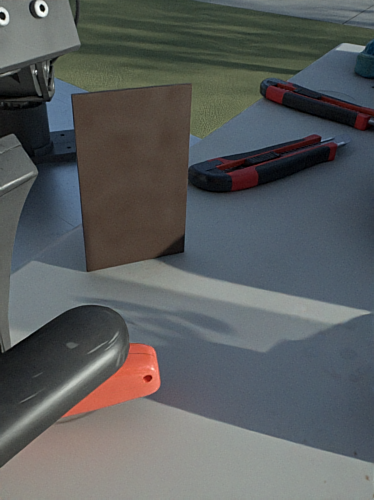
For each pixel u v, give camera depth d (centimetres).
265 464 24.6
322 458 25.0
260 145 53.2
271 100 63.3
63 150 65.7
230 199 44.2
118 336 15.2
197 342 30.7
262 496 23.3
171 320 32.1
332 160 51.1
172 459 24.6
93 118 29.6
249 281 35.5
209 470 24.2
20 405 13.2
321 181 47.5
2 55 15.4
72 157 65.7
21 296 33.3
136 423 26.1
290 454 25.1
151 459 24.6
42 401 13.5
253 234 40.1
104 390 24.4
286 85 63.7
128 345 15.7
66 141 67.8
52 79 59.9
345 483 24.0
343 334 31.8
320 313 33.2
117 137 30.8
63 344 14.6
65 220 54.7
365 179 48.1
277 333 31.6
